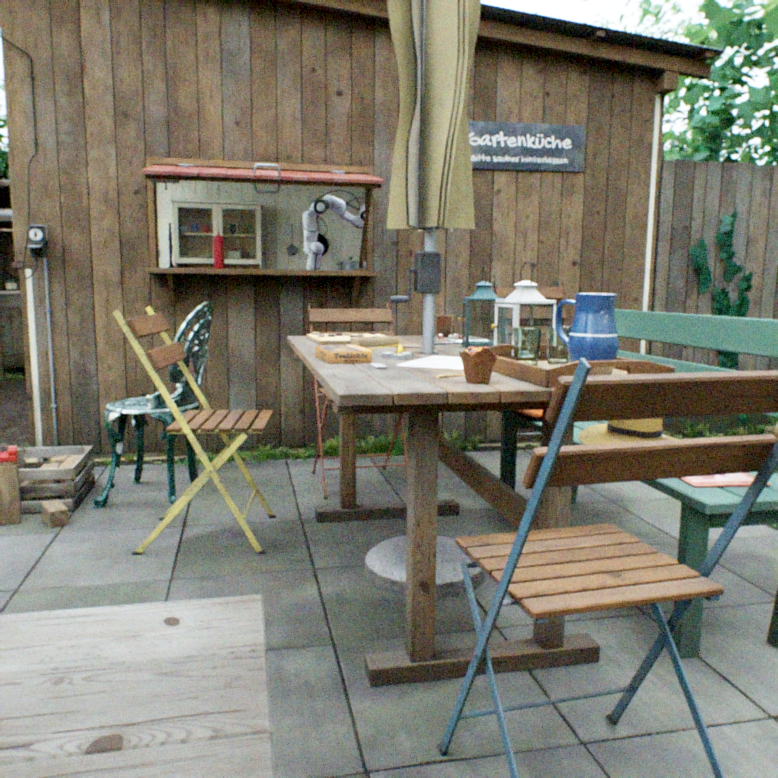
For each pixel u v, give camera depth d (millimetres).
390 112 3870
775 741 1501
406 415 4138
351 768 1401
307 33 3722
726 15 5143
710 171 4315
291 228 7670
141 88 3595
